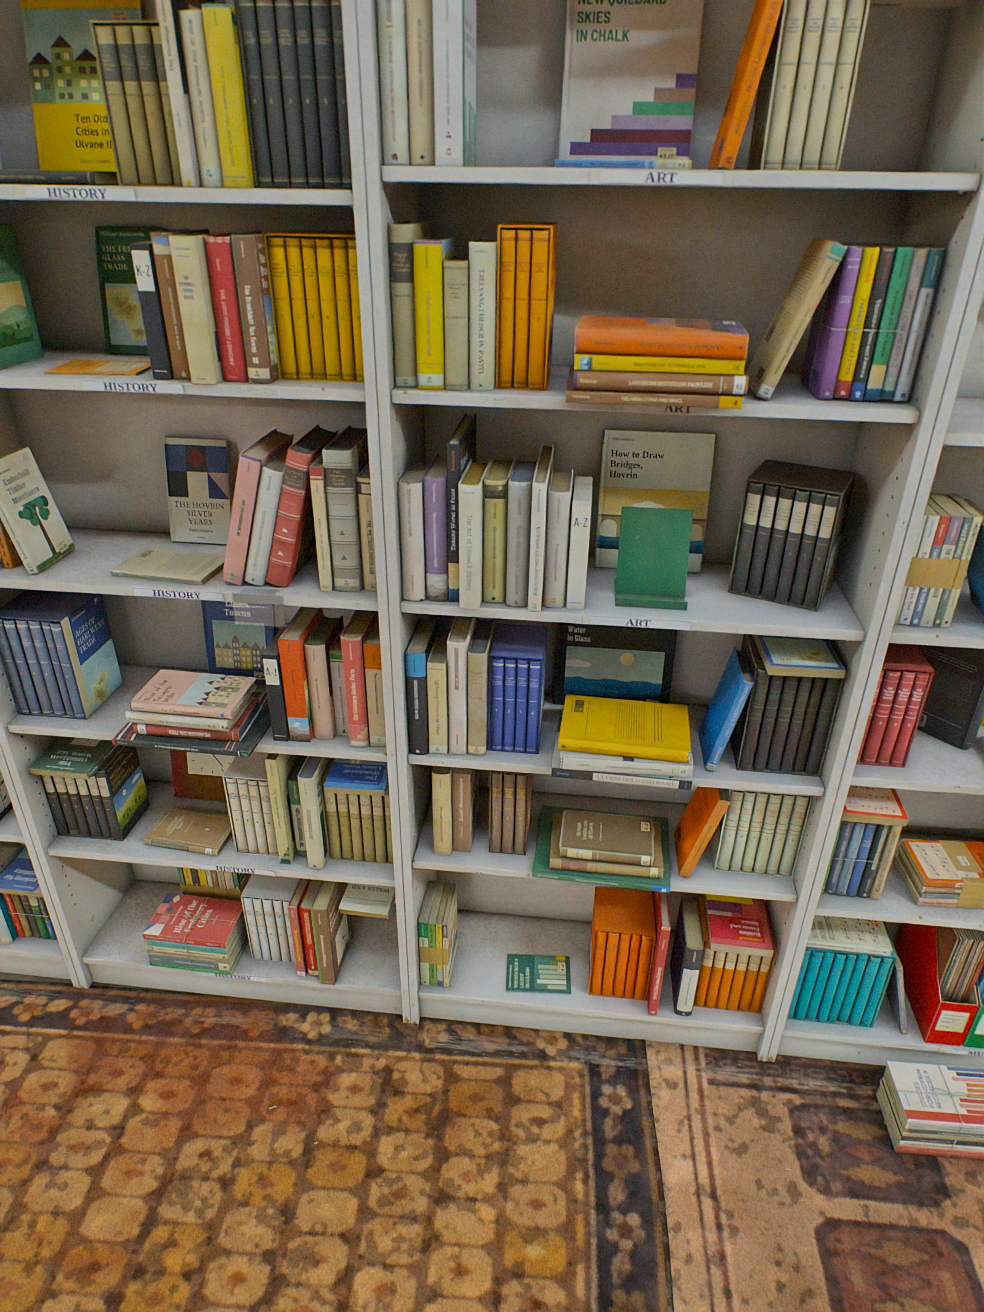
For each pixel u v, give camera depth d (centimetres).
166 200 116.9
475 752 158.2
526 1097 179.1
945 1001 178.6
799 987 180.6
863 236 132.3
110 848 181.8
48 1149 168.2
